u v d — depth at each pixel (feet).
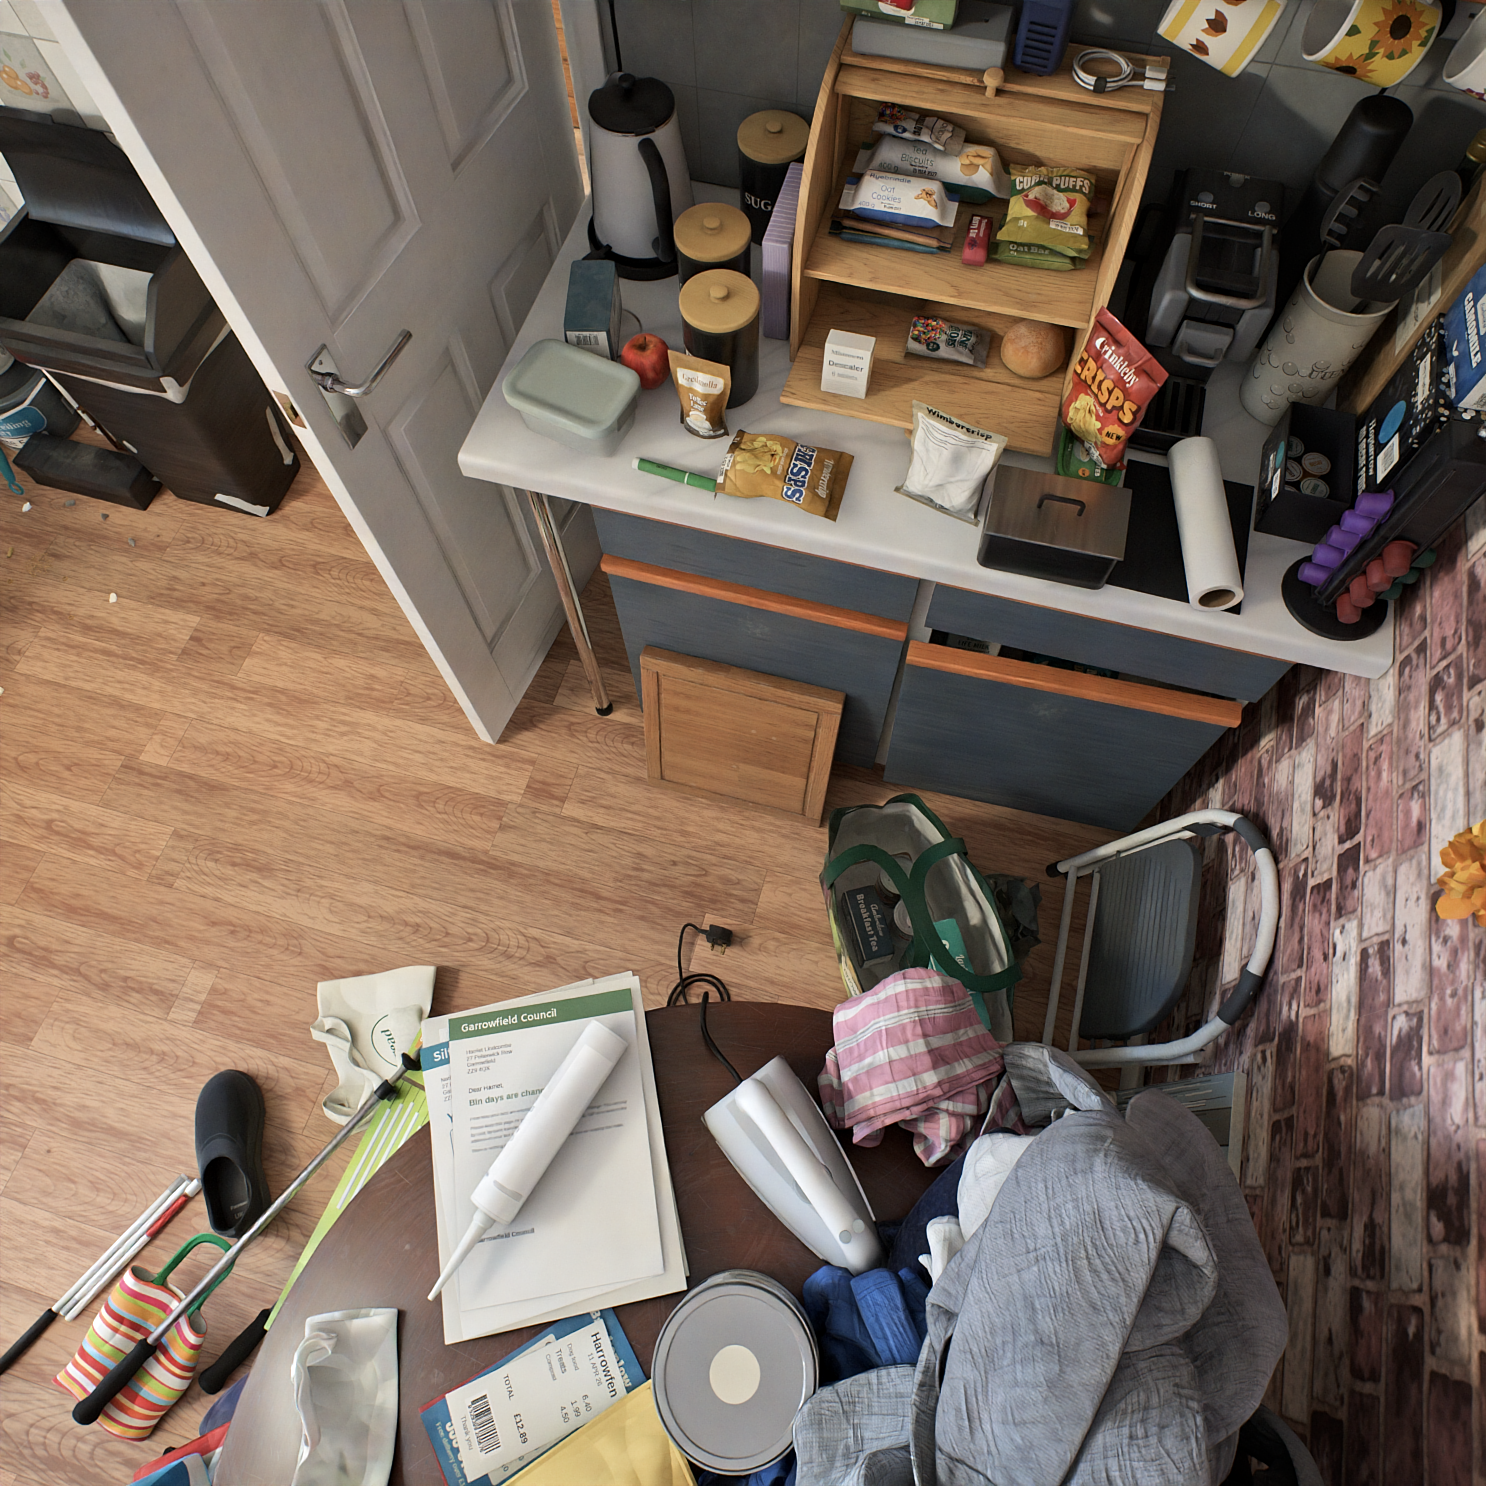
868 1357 3.098
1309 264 4.129
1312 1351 3.493
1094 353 3.997
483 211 4.778
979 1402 2.555
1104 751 5.501
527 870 6.714
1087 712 5.153
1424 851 3.567
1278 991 4.425
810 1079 3.803
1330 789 4.407
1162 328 3.981
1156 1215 2.480
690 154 5.212
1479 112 4.092
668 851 6.761
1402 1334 3.047
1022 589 4.320
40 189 6.224
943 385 4.617
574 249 5.137
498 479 4.649
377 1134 5.760
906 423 4.475
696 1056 3.841
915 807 5.758
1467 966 3.172
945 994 3.568
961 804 6.884
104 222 6.276
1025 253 4.326
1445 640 3.774
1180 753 5.308
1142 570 4.290
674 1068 3.823
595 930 6.542
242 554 7.782
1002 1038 5.403
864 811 5.840
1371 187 3.793
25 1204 5.896
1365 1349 3.206
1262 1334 2.645
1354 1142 3.553
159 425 6.956
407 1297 3.513
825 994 6.361
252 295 3.653
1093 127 3.929
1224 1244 2.922
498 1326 3.387
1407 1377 2.978
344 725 7.168
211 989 6.404
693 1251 3.566
